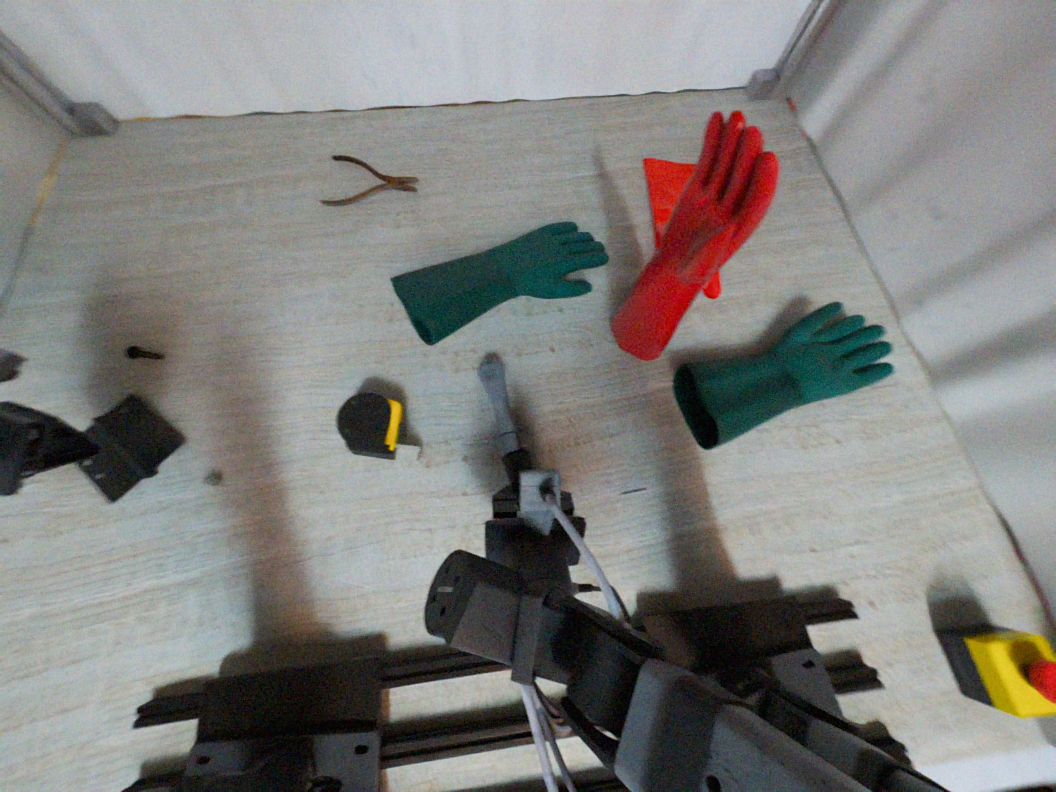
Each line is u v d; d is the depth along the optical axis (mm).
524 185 683
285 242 629
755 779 159
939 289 552
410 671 419
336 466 510
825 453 534
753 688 379
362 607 456
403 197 667
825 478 522
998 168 480
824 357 541
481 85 727
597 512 499
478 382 556
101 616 447
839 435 543
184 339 566
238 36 615
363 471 509
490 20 633
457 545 482
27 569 461
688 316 602
